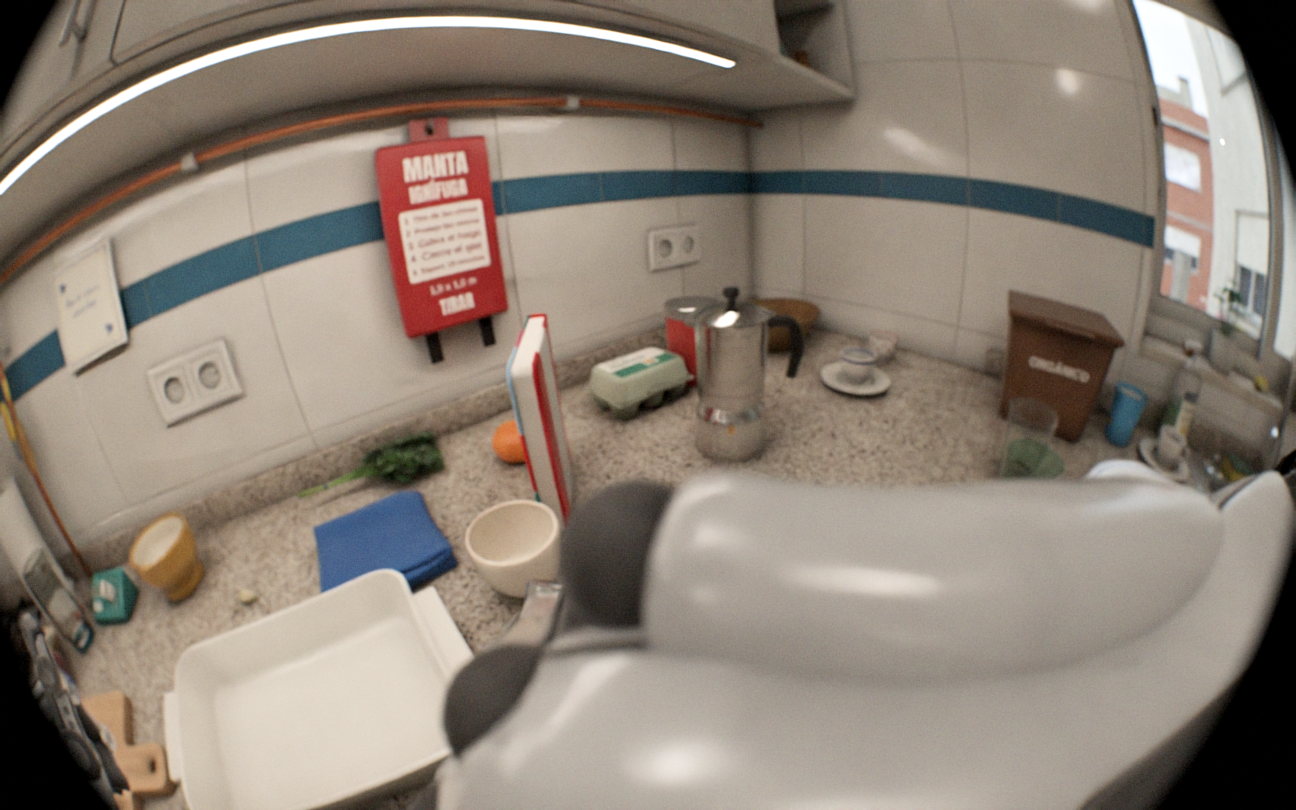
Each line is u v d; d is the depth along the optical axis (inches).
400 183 19.23
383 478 21.54
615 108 26.47
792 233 38.62
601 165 29.06
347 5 8.18
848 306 36.39
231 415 16.79
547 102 23.08
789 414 25.04
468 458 23.33
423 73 16.95
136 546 9.36
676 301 29.96
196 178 12.37
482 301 24.24
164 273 12.35
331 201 18.38
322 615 10.72
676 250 35.50
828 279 37.19
